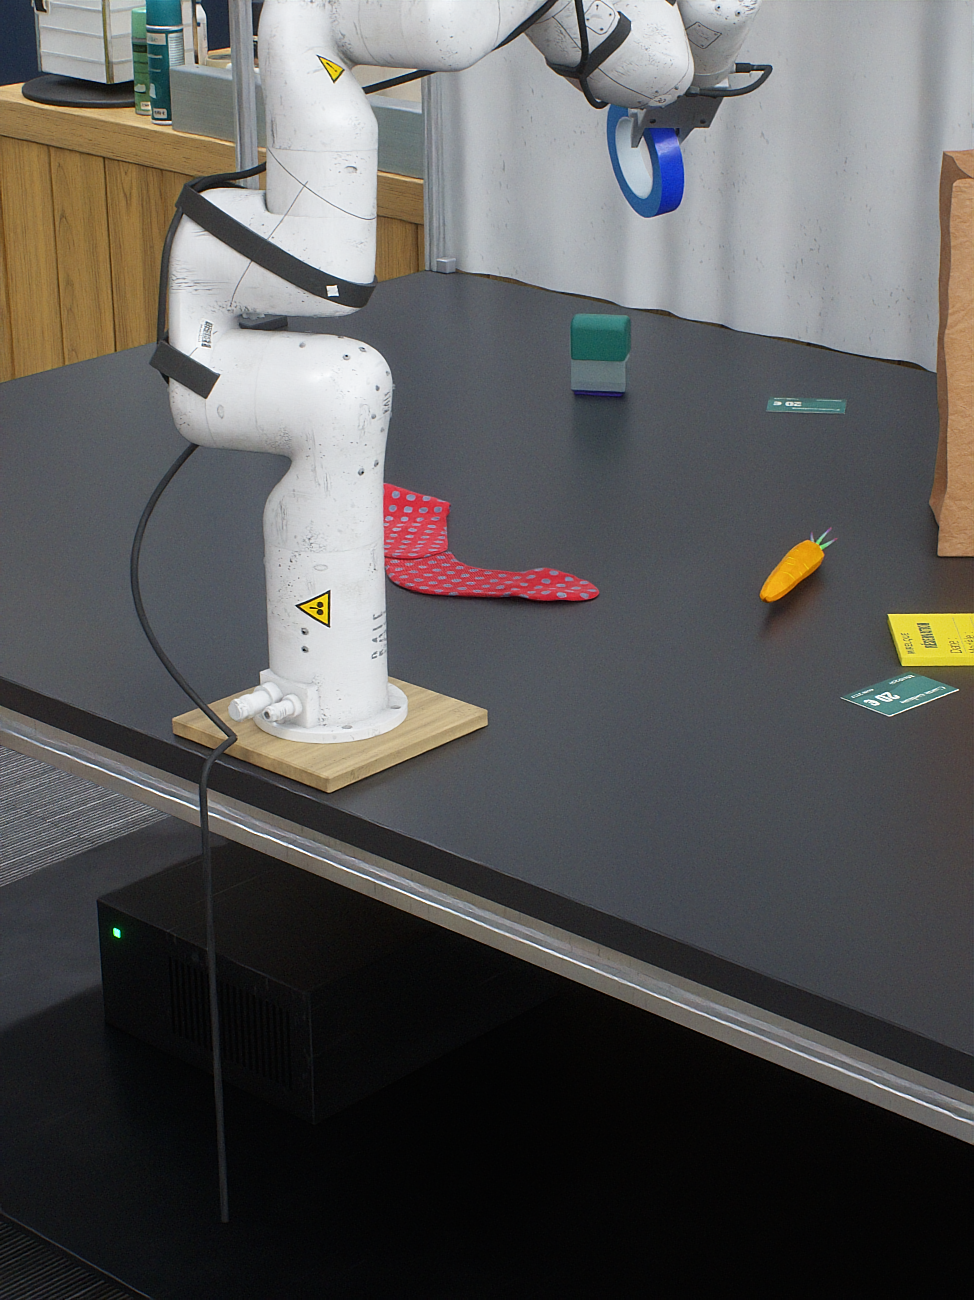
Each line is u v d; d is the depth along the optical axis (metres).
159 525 2.828
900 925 2.000
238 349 2.217
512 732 2.330
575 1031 3.130
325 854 2.250
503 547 2.754
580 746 2.301
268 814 2.274
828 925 2.001
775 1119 2.952
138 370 3.354
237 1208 2.807
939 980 1.924
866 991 1.911
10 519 2.851
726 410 3.172
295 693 2.276
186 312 2.208
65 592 2.652
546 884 2.067
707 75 2.547
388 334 3.490
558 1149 2.902
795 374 3.303
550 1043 3.106
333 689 2.275
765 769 2.254
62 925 3.384
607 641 2.518
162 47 4.331
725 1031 1.991
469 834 2.148
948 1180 2.839
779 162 3.385
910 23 3.215
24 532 2.813
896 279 3.323
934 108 3.214
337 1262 2.718
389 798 2.211
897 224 3.301
